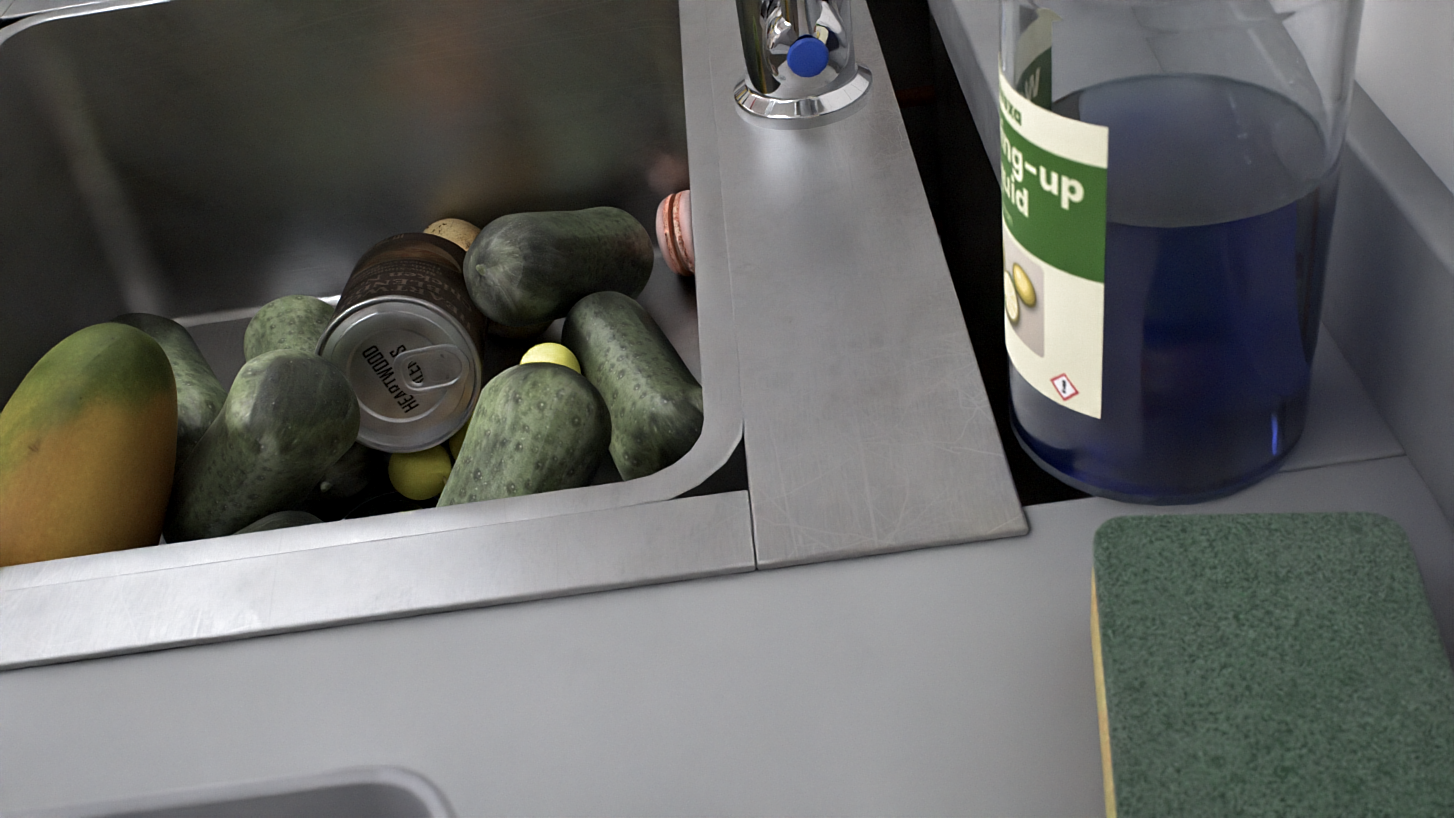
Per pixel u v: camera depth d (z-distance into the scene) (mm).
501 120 801
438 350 674
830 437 409
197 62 773
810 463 402
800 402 423
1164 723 284
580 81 788
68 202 788
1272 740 278
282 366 609
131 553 415
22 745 367
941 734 330
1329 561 310
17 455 600
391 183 822
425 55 776
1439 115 359
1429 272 346
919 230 484
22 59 754
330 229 838
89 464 604
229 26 762
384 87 786
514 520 402
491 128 803
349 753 350
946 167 1222
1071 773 317
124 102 785
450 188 825
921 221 488
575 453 580
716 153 544
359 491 716
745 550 380
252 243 842
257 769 350
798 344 445
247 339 770
